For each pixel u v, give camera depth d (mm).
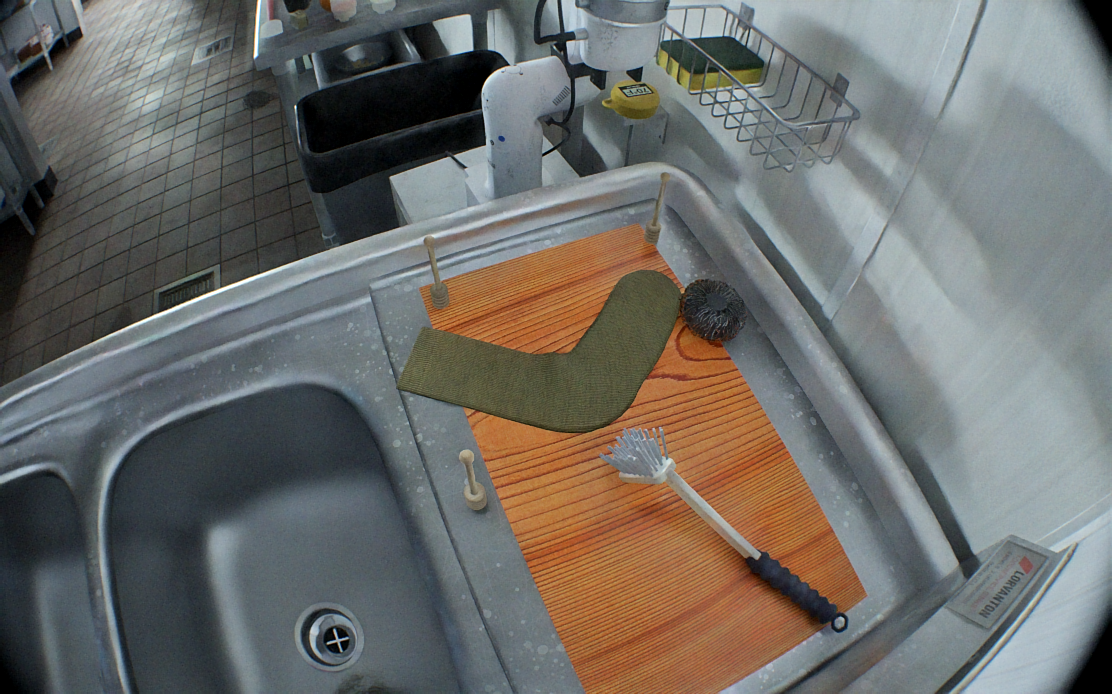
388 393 650
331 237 1677
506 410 609
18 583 618
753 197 713
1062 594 245
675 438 596
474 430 599
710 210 725
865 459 547
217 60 2944
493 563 523
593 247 745
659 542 533
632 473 544
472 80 1394
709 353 656
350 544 829
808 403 622
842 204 560
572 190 738
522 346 658
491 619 491
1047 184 300
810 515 543
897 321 530
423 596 770
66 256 1996
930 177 428
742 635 476
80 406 615
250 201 2135
